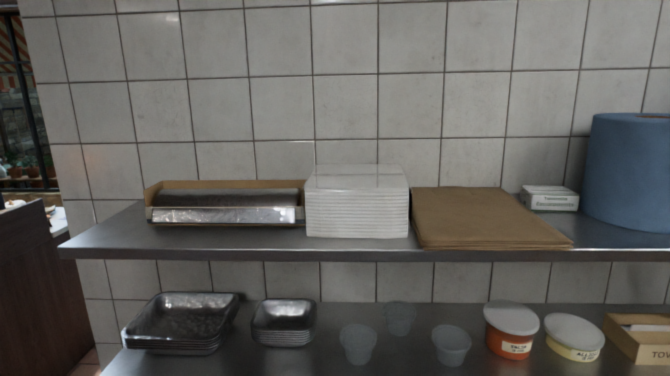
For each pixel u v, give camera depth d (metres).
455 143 0.842
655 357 0.717
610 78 0.787
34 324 2.154
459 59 0.795
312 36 0.801
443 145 0.845
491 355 0.759
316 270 0.947
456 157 0.851
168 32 0.815
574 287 0.919
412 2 0.773
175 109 0.859
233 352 0.787
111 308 1.014
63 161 0.909
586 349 0.716
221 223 0.709
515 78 0.799
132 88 0.853
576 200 0.720
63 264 2.377
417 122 0.835
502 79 0.801
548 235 0.587
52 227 2.366
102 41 0.828
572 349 0.730
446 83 0.810
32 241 2.147
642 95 0.792
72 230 0.958
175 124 0.868
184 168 0.895
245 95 0.842
